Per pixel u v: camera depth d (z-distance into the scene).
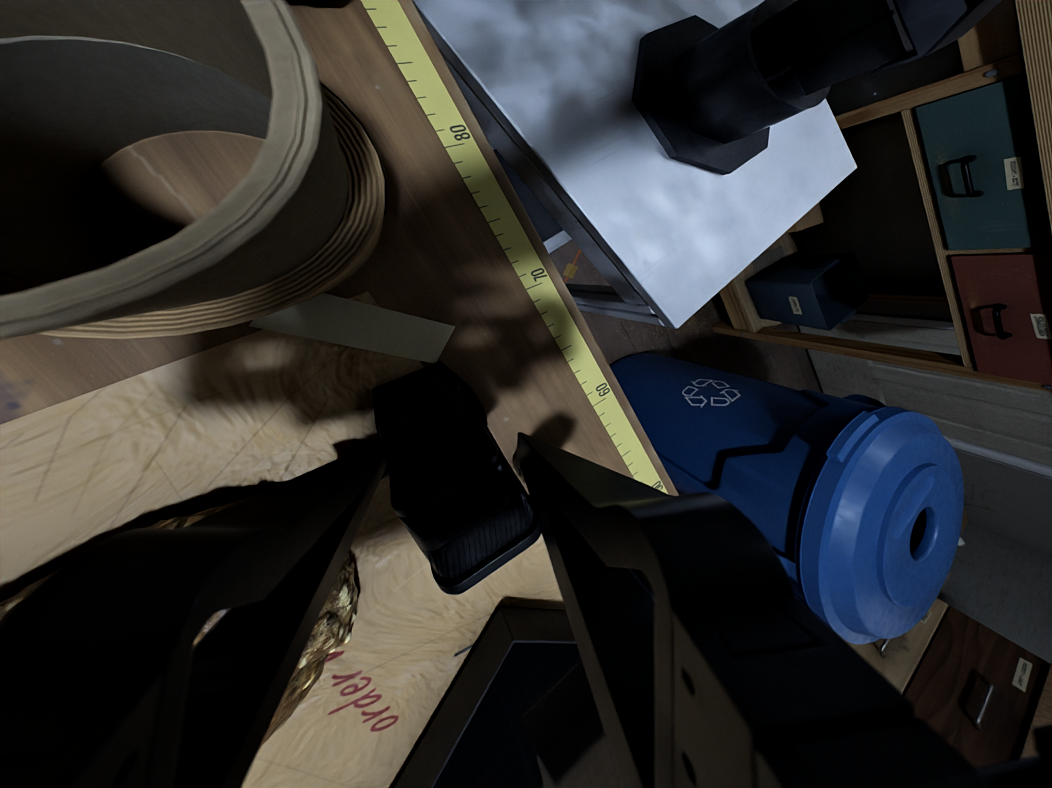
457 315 0.151
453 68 0.265
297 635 0.059
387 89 0.139
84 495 0.103
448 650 0.149
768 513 0.627
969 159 0.643
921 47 0.218
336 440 0.131
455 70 0.265
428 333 0.145
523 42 0.268
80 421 0.103
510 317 0.161
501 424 0.160
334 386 0.131
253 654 0.055
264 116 0.100
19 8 0.061
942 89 0.639
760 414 0.768
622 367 1.197
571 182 0.286
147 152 0.109
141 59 0.077
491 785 0.138
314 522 0.063
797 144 0.422
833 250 1.424
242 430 0.119
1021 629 1.244
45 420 0.100
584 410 0.179
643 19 0.318
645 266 0.320
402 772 0.141
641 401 1.011
